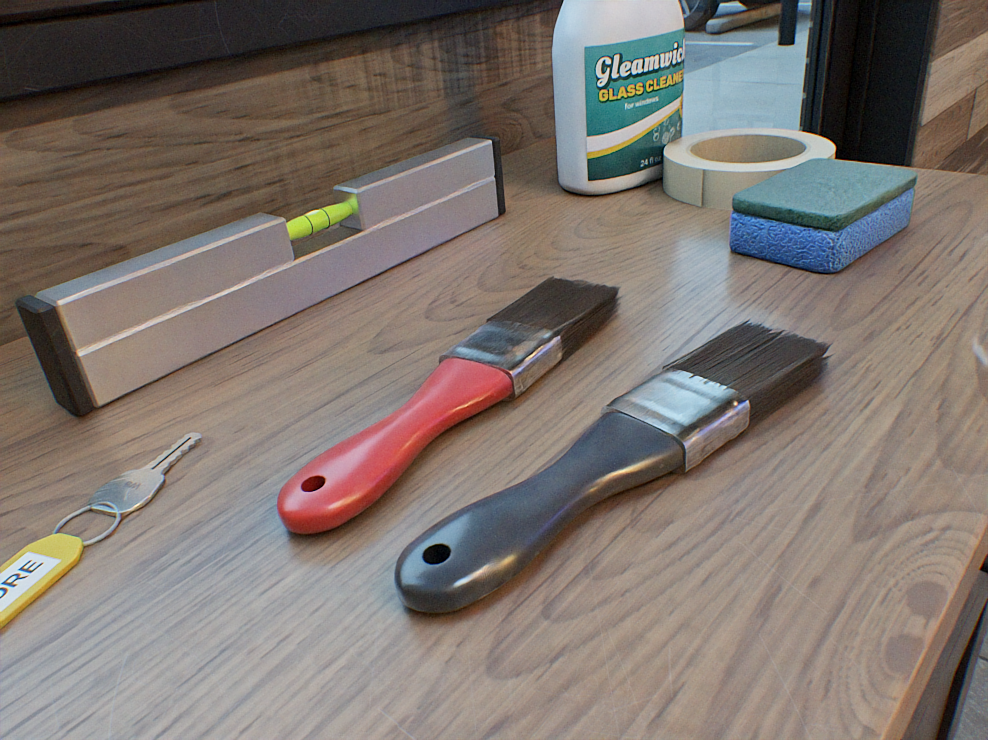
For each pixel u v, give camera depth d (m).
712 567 0.237
